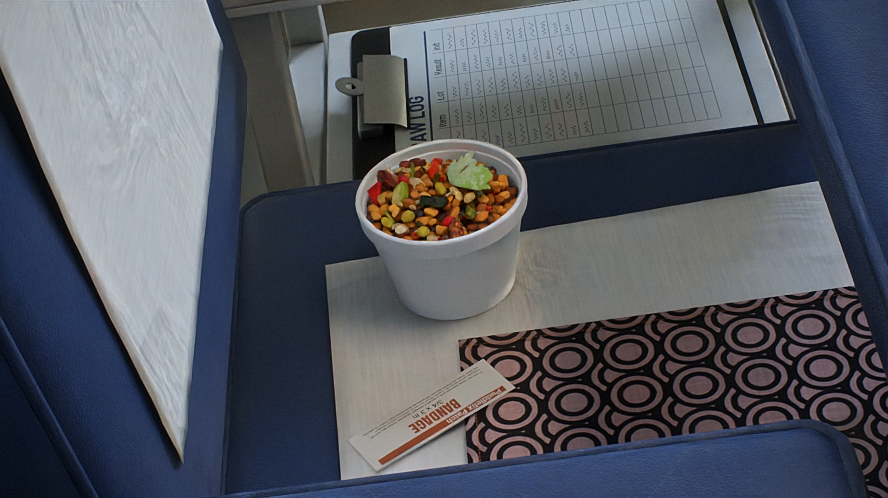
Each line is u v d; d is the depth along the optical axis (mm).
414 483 628
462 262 1066
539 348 1070
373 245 1180
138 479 744
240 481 1033
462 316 1103
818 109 703
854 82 706
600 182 1200
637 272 1116
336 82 1447
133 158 832
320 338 1115
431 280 1078
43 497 698
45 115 715
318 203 1227
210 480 851
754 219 1140
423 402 1048
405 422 1037
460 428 1032
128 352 758
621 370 1045
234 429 1072
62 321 697
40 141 702
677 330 1064
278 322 1134
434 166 1089
